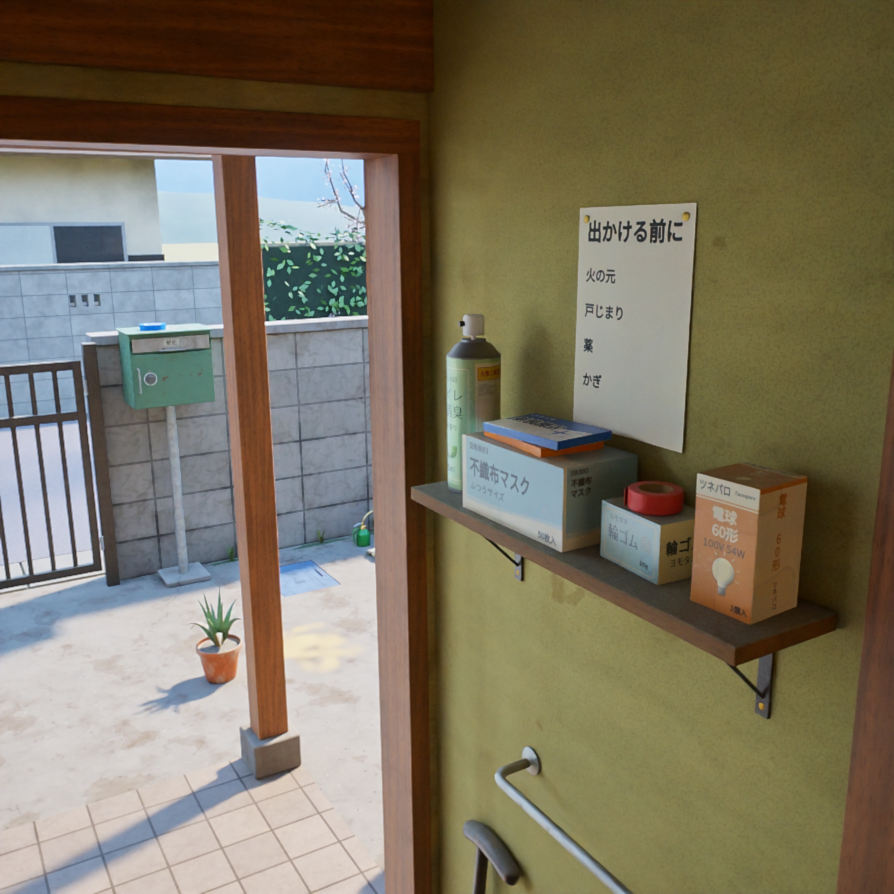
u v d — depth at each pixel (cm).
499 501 98.1
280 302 953.5
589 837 110.5
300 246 954.2
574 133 96.3
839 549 74.1
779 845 83.9
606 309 95.1
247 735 289.8
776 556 73.2
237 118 108.5
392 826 151.3
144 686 346.0
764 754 84.1
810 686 78.5
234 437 268.3
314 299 972.6
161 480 453.3
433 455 132.8
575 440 91.6
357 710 326.9
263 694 283.9
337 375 492.2
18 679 352.5
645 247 89.0
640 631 97.2
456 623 133.2
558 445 90.2
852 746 74.1
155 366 414.1
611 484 91.2
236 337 257.0
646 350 90.6
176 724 318.9
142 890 238.4
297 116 112.2
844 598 74.3
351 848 253.7
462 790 138.4
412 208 122.8
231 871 245.1
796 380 75.7
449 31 114.8
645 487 85.7
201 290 910.2
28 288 828.4
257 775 285.1
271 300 948.0
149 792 280.2
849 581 73.7
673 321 86.9
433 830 147.3
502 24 104.9
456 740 138.0
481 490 100.9
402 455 130.4
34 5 94.2
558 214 100.4
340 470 504.5
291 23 108.2
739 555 72.6
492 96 108.4
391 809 150.7
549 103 99.3
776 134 74.3
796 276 74.4
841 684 75.6
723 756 88.8
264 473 269.5
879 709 71.4
